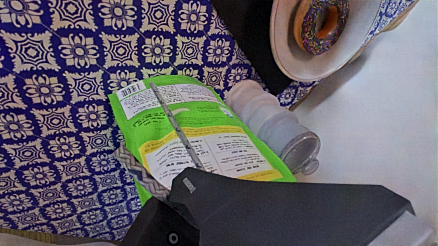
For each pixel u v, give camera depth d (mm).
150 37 264
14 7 180
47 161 291
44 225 356
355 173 424
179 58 302
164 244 76
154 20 253
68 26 212
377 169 407
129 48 259
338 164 444
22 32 194
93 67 250
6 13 180
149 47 271
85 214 392
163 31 267
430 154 380
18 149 259
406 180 380
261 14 316
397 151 398
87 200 374
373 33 484
